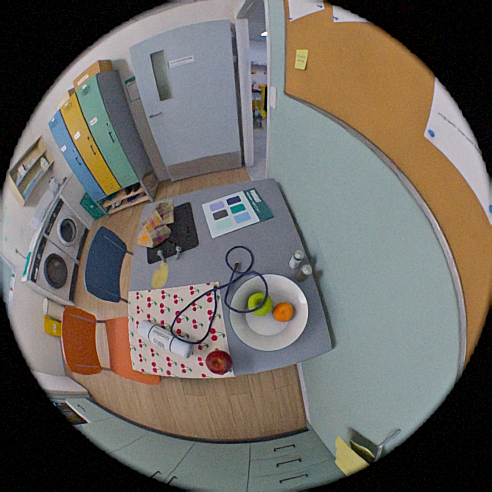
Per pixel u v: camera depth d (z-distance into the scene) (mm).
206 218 688
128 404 635
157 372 376
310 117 361
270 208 708
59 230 1017
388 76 64
